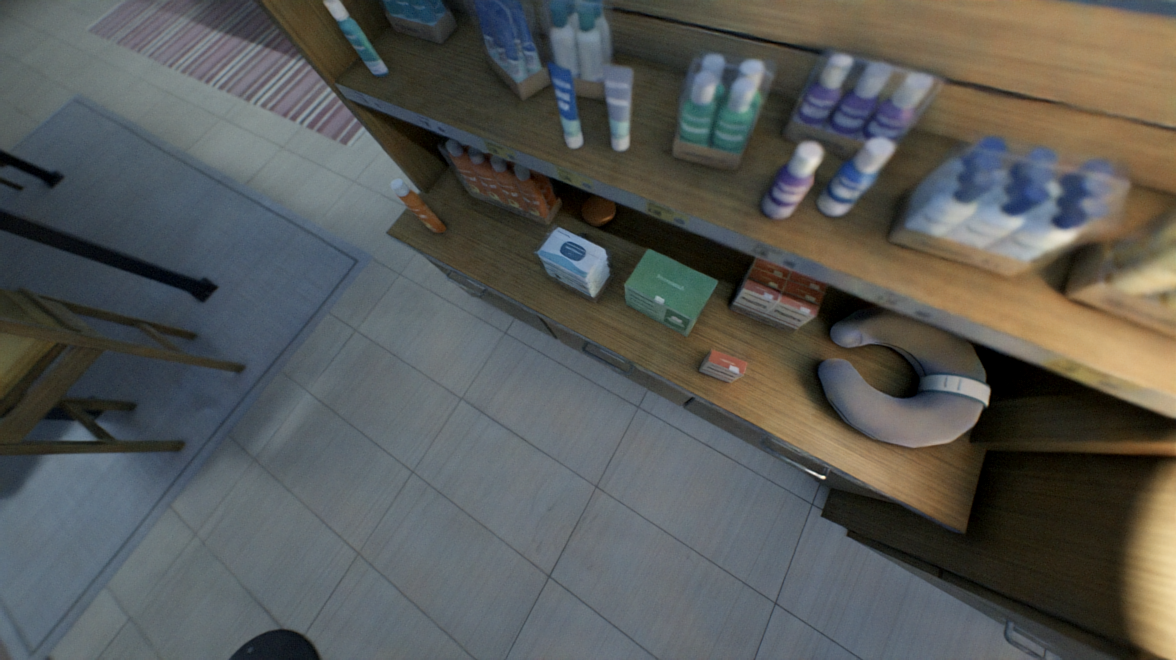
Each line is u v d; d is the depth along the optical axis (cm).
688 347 72.5
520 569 103.8
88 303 161.7
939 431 54.7
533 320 103.5
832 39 43.0
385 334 136.7
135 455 132.1
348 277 147.5
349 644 103.0
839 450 62.8
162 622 111.5
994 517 55.4
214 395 136.5
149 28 241.5
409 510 113.4
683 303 64.2
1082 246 38.8
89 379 147.0
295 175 173.8
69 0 273.8
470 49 64.2
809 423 64.9
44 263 174.6
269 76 204.2
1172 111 34.5
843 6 39.9
